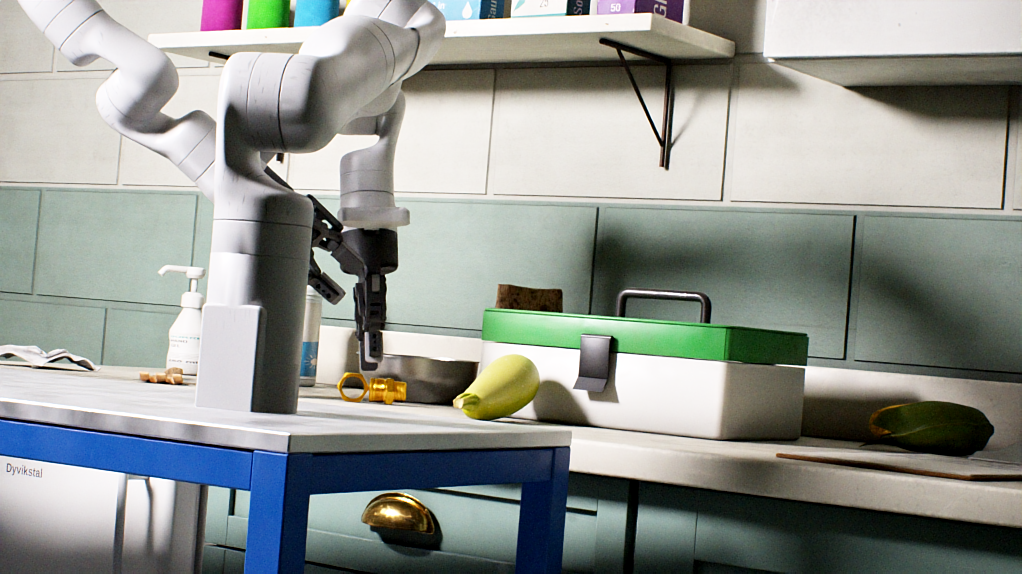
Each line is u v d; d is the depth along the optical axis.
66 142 3.383
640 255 2.658
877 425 2.202
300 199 1.755
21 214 3.441
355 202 2.416
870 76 2.380
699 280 2.599
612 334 2.230
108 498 2.386
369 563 2.151
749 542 1.870
